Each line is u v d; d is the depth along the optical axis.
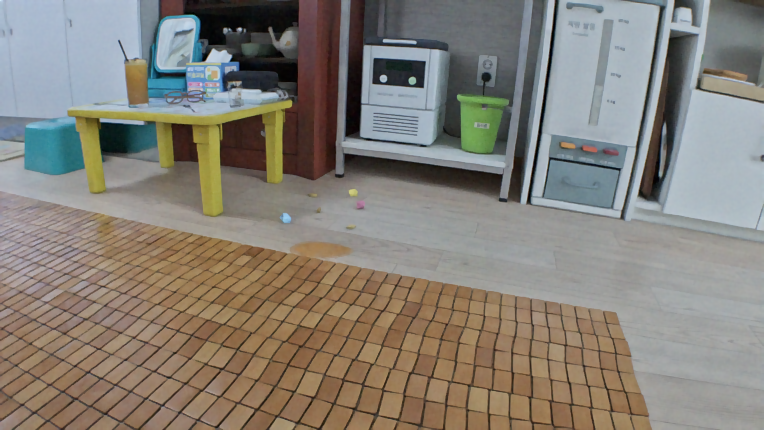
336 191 1.408
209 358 0.616
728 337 0.716
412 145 1.516
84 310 0.692
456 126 1.801
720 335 0.723
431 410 0.551
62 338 0.615
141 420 0.490
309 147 1.475
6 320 0.634
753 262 1.051
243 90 1.278
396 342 0.686
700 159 1.153
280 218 1.136
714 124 1.107
